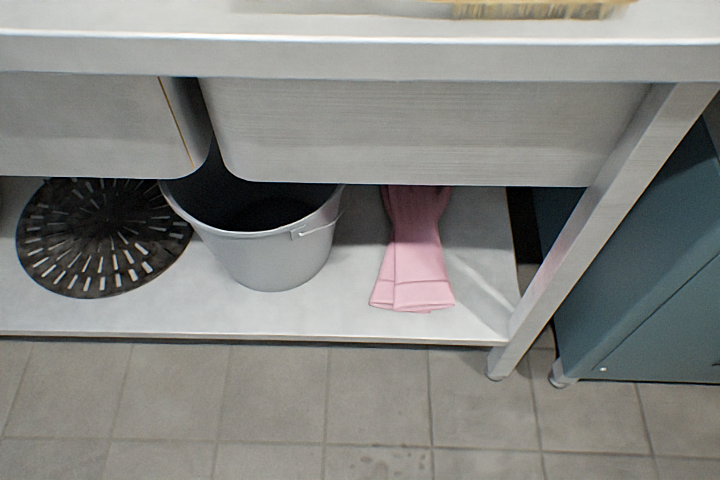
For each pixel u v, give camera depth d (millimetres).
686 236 657
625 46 411
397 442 1096
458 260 1071
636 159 562
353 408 1129
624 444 1094
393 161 618
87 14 426
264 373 1166
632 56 419
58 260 1068
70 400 1142
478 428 1109
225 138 602
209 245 913
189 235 1094
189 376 1164
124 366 1176
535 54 419
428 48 416
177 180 912
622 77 436
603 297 872
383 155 609
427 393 1144
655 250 724
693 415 1122
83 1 433
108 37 418
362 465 1075
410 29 416
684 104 499
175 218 1115
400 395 1142
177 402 1138
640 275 760
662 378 1017
